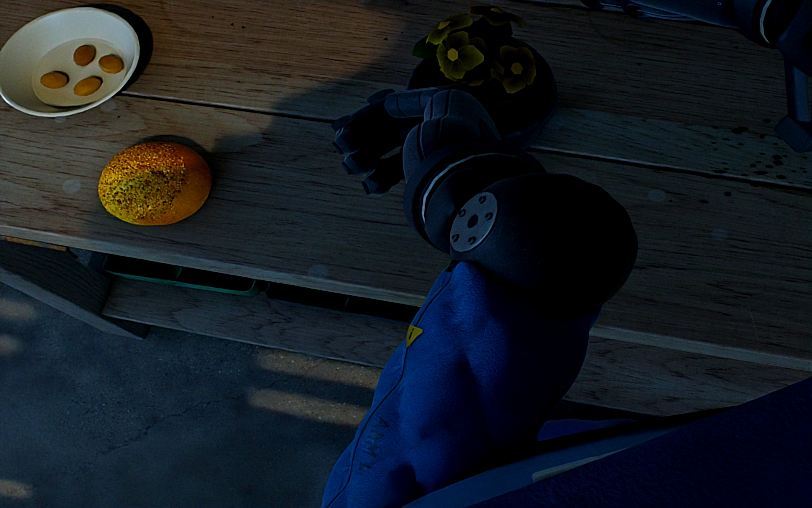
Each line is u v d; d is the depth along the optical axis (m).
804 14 0.604
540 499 0.152
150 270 1.446
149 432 1.544
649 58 0.772
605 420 1.350
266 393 1.542
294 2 0.828
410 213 0.507
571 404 1.480
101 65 0.817
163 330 1.597
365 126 0.621
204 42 0.826
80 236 0.781
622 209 0.447
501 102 0.672
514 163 0.499
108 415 1.561
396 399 0.437
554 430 1.312
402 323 1.344
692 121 0.750
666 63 0.769
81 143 0.808
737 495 0.146
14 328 1.629
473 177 0.477
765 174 0.730
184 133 0.799
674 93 0.760
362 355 1.369
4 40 0.854
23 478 1.543
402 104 0.615
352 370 1.538
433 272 0.736
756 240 0.714
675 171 0.740
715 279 0.708
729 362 1.305
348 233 0.754
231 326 1.406
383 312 1.383
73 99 0.819
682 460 0.151
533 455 0.433
